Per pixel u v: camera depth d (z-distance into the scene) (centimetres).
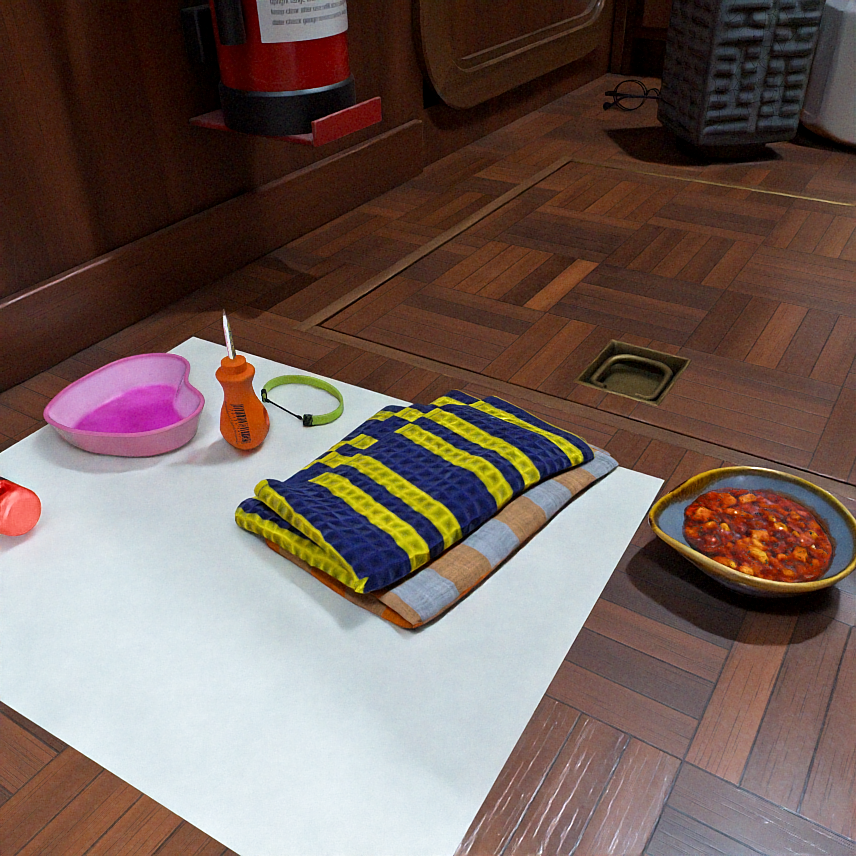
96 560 48.0
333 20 64.6
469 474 48.5
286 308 74.0
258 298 75.8
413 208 93.9
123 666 41.6
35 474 54.9
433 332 69.7
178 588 46.0
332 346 68.1
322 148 88.1
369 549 43.6
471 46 107.8
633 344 67.2
